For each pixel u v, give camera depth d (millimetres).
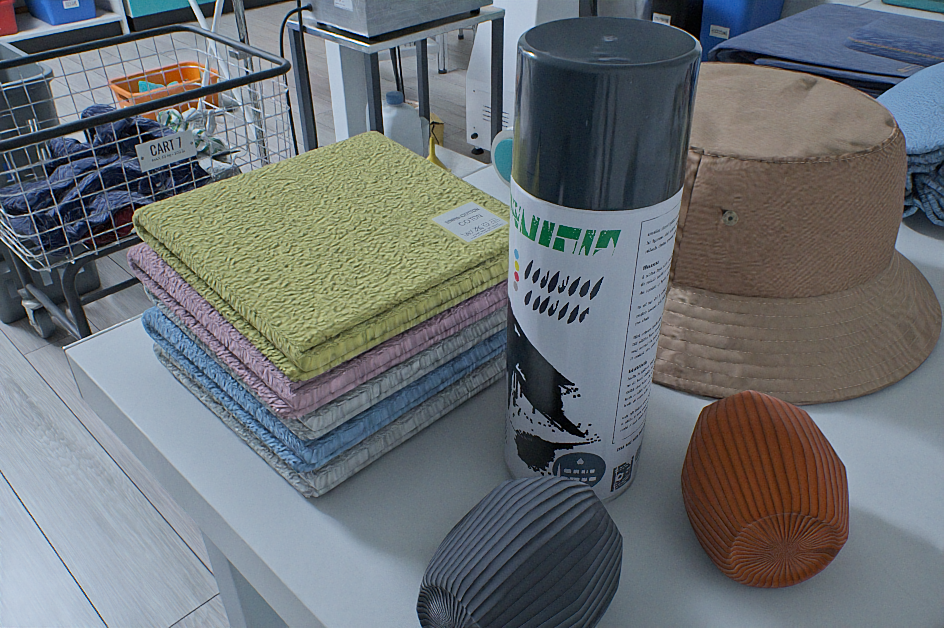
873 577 325
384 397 359
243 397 368
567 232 277
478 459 383
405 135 2031
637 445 352
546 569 266
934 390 422
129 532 1475
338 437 349
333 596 320
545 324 304
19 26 4017
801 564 309
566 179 266
